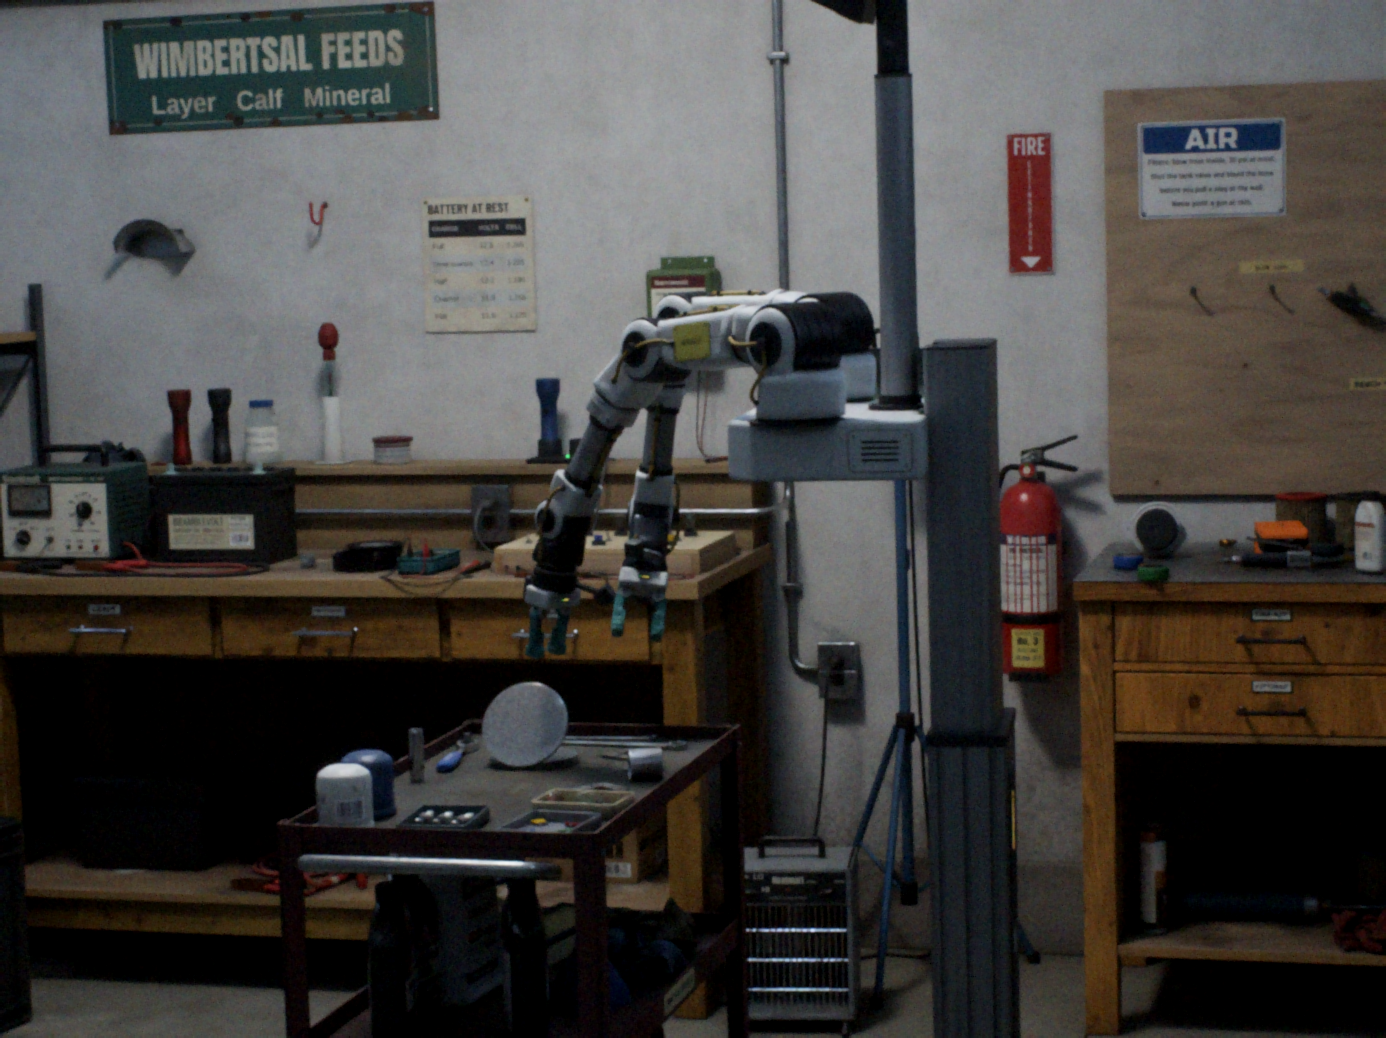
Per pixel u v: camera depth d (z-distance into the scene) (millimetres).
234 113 6451
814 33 6098
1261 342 5912
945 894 3907
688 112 6187
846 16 3869
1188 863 5914
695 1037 5623
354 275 6424
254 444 6373
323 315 6453
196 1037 5723
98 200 6563
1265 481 5941
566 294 6302
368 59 6356
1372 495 5403
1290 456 5922
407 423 6430
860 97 6088
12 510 6180
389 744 6515
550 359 6328
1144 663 5457
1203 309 5934
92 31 6521
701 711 5706
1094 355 6021
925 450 3792
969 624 3869
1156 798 6090
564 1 6230
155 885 6096
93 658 6566
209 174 6486
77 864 6317
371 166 6385
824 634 6237
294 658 5885
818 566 6224
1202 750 6054
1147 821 5584
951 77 6034
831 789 6271
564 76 6249
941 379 3840
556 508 4102
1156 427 5986
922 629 6180
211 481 6054
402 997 3764
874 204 6105
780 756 6293
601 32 6217
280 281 6471
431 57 6318
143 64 6494
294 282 6462
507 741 4169
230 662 6595
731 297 4216
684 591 5612
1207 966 6030
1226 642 5411
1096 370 6024
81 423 6635
